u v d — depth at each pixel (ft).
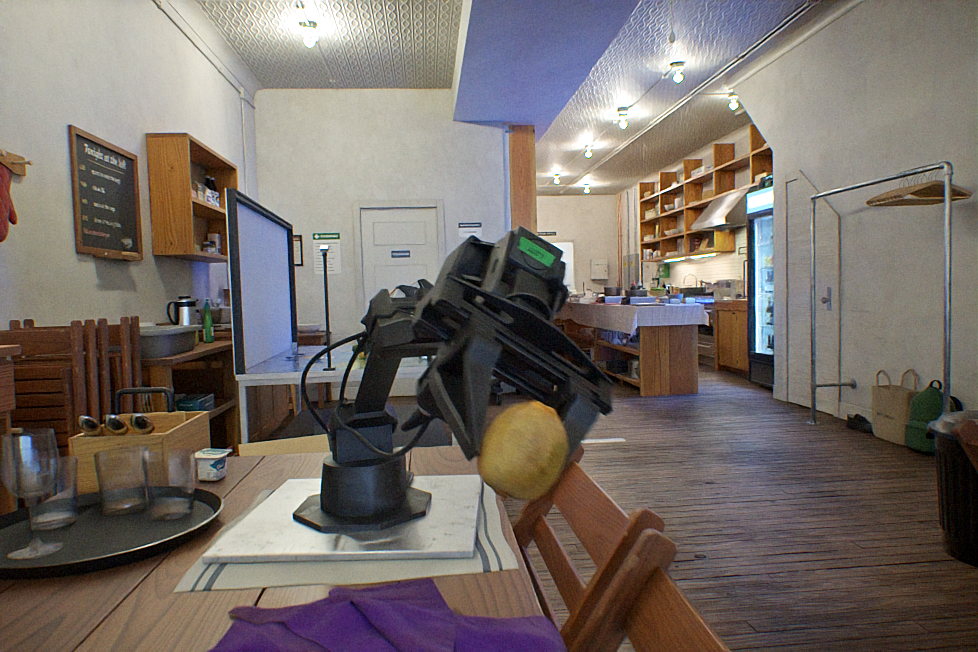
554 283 1.690
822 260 18.424
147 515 3.554
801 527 9.962
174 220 13.795
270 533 3.155
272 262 14.728
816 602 7.618
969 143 13.369
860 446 14.723
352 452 3.390
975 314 13.366
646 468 13.445
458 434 1.278
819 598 7.712
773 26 18.489
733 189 31.911
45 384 7.636
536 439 1.198
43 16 10.071
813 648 6.664
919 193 13.643
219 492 3.997
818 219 18.545
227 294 17.969
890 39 15.500
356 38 18.478
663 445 15.347
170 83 15.130
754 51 20.172
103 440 3.958
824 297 18.138
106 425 3.911
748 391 22.693
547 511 4.283
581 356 1.536
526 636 2.141
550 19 14.774
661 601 2.462
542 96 20.696
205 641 2.260
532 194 23.884
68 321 10.479
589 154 33.063
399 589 2.604
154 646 2.237
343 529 3.153
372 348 2.967
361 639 2.184
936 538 9.390
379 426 3.447
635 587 2.630
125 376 8.893
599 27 15.309
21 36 9.494
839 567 8.532
